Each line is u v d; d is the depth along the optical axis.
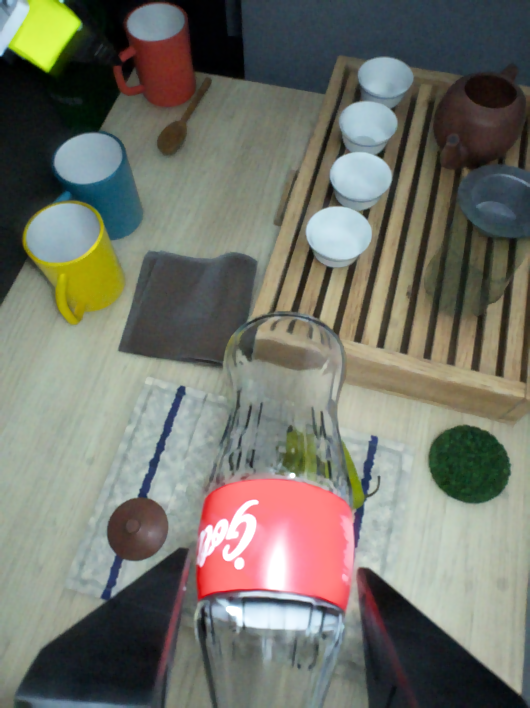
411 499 0.481
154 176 0.649
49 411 0.523
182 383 0.533
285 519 0.152
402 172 0.569
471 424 0.509
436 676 0.114
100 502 0.481
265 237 0.607
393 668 0.118
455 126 0.521
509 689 0.113
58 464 0.501
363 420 0.513
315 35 0.694
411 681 0.112
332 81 0.621
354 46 0.693
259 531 0.150
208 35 1.597
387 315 0.550
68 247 0.567
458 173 0.628
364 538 0.463
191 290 0.569
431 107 0.647
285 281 0.514
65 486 0.492
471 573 0.454
